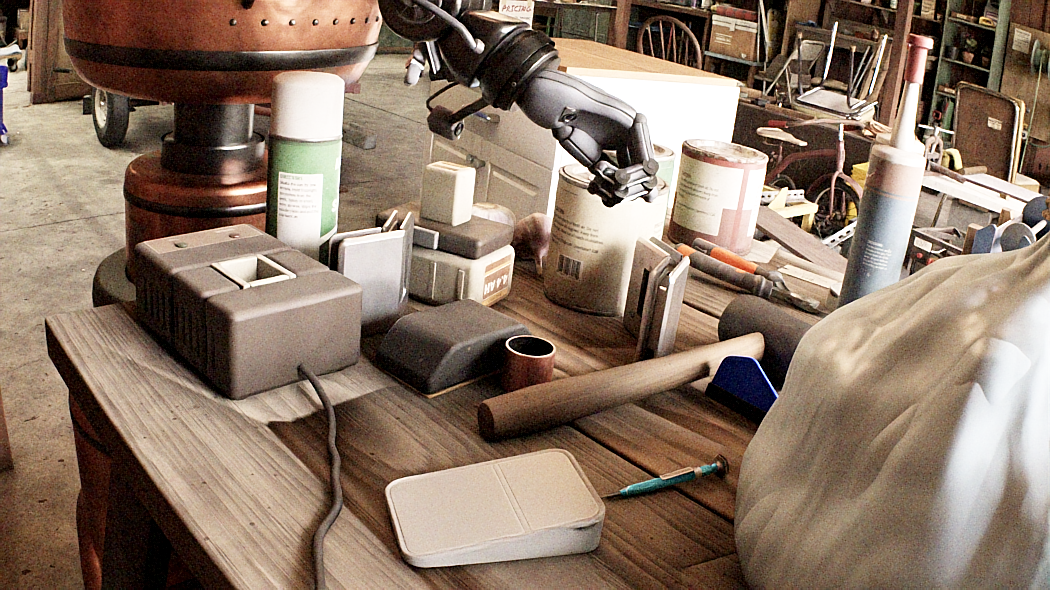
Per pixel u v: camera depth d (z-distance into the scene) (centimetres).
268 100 87.0
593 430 64.4
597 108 62.2
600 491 56.9
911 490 36.4
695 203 106.5
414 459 57.9
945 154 369.9
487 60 61.8
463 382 68.6
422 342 67.6
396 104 586.2
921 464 36.1
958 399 35.8
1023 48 674.3
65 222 301.4
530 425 61.8
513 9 669.6
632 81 232.1
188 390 62.2
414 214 83.5
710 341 82.4
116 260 104.6
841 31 798.2
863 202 71.9
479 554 48.2
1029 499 32.6
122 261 104.5
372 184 390.9
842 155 366.6
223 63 80.4
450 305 73.3
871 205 70.8
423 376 65.9
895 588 35.9
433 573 47.3
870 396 40.5
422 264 81.3
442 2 60.7
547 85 61.3
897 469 37.4
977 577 33.3
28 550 139.1
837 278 105.7
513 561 49.1
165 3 76.6
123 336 68.6
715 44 860.0
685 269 74.6
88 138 423.3
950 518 34.7
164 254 67.0
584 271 83.9
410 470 56.6
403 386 67.2
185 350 64.6
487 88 62.3
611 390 65.2
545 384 63.3
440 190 81.0
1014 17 683.2
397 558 48.1
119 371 63.1
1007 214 80.4
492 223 83.6
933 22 743.2
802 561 41.3
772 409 53.0
